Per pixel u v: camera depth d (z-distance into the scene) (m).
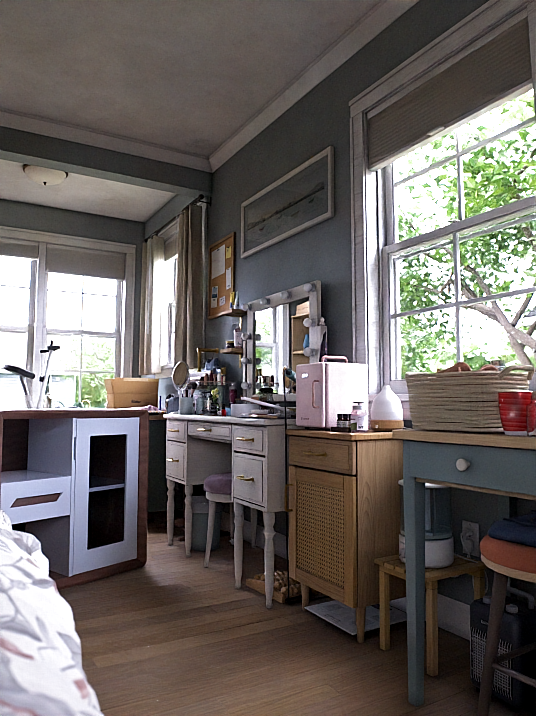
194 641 1.889
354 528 1.875
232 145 3.723
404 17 2.357
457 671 1.667
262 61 2.854
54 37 2.649
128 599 2.293
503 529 1.316
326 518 2.012
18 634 0.344
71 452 2.505
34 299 4.934
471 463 1.341
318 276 2.827
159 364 4.628
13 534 0.693
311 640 1.902
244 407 2.675
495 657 1.292
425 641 1.889
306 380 2.202
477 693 1.534
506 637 1.453
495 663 1.287
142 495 2.793
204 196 4.116
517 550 1.226
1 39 2.655
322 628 2.008
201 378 3.461
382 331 2.498
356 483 1.898
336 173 2.736
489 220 2.035
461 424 1.384
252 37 2.661
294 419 2.310
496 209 2.003
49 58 2.816
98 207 5.023
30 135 3.432
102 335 5.239
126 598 2.305
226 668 1.693
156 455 3.725
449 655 1.778
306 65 2.887
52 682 0.309
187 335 3.982
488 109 1.998
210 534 2.770
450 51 2.111
